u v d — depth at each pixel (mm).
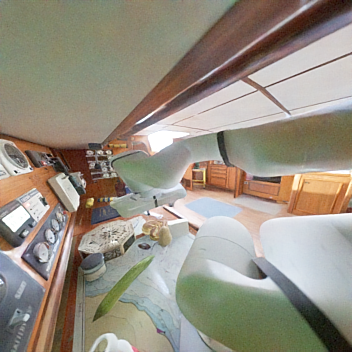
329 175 1454
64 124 242
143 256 427
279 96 1031
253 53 118
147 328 249
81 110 174
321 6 83
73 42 71
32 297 169
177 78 107
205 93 181
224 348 211
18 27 62
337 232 119
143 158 210
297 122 102
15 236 181
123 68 94
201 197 2676
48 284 211
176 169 174
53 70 93
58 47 74
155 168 162
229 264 129
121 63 89
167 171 162
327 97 1085
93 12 57
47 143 528
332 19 85
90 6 54
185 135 2973
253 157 120
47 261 220
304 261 99
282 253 117
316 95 1037
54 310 184
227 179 3082
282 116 1589
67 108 165
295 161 105
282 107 1285
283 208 2032
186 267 138
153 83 115
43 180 385
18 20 59
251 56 120
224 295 99
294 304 75
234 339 92
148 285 331
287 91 948
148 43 73
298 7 57
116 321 261
